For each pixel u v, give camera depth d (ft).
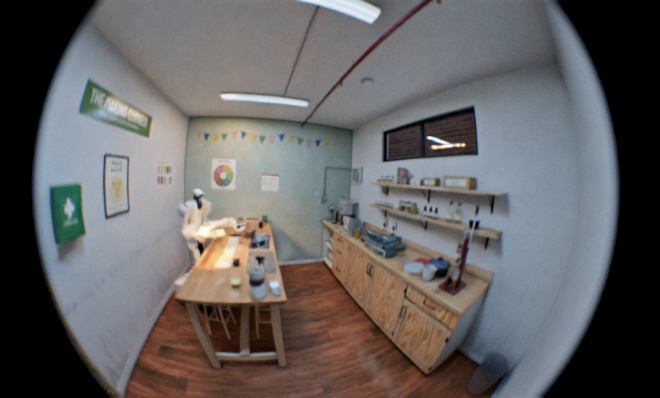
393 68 4.407
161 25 1.633
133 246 3.388
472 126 6.422
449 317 2.830
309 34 3.280
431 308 3.288
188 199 8.400
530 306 1.695
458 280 3.388
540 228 2.016
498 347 2.080
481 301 3.255
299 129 10.548
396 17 2.419
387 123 8.330
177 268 6.609
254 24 2.737
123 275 2.513
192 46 2.861
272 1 2.142
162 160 5.662
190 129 8.122
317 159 11.103
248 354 3.305
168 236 6.160
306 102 7.290
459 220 4.294
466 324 3.026
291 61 4.436
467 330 3.281
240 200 9.593
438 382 2.448
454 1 1.436
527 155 2.443
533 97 1.903
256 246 6.158
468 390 1.625
